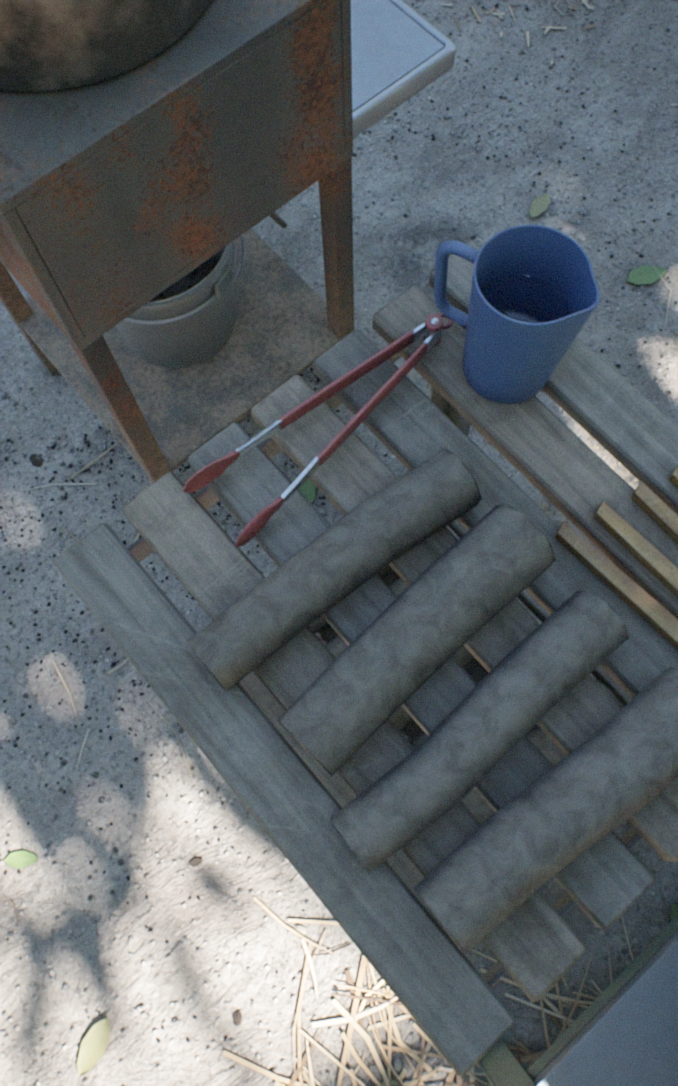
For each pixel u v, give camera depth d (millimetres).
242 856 1183
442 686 705
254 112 801
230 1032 1116
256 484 765
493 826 629
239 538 724
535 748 689
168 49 732
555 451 768
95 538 753
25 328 1286
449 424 779
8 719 1252
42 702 1258
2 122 711
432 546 743
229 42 732
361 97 1006
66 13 654
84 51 686
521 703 652
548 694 657
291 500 760
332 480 765
